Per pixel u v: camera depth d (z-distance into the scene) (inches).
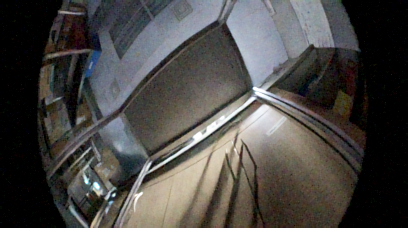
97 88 84.15
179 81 23.74
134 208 16.98
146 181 27.07
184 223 10.19
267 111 17.26
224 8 13.50
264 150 12.04
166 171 25.02
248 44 76.24
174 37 75.14
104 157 89.53
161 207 14.81
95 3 45.20
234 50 20.36
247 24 71.09
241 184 10.73
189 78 23.57
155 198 17.91
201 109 25.63
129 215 16.02
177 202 14.22
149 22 69.47
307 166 5.85
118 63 78.56
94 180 64.01
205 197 12.38
